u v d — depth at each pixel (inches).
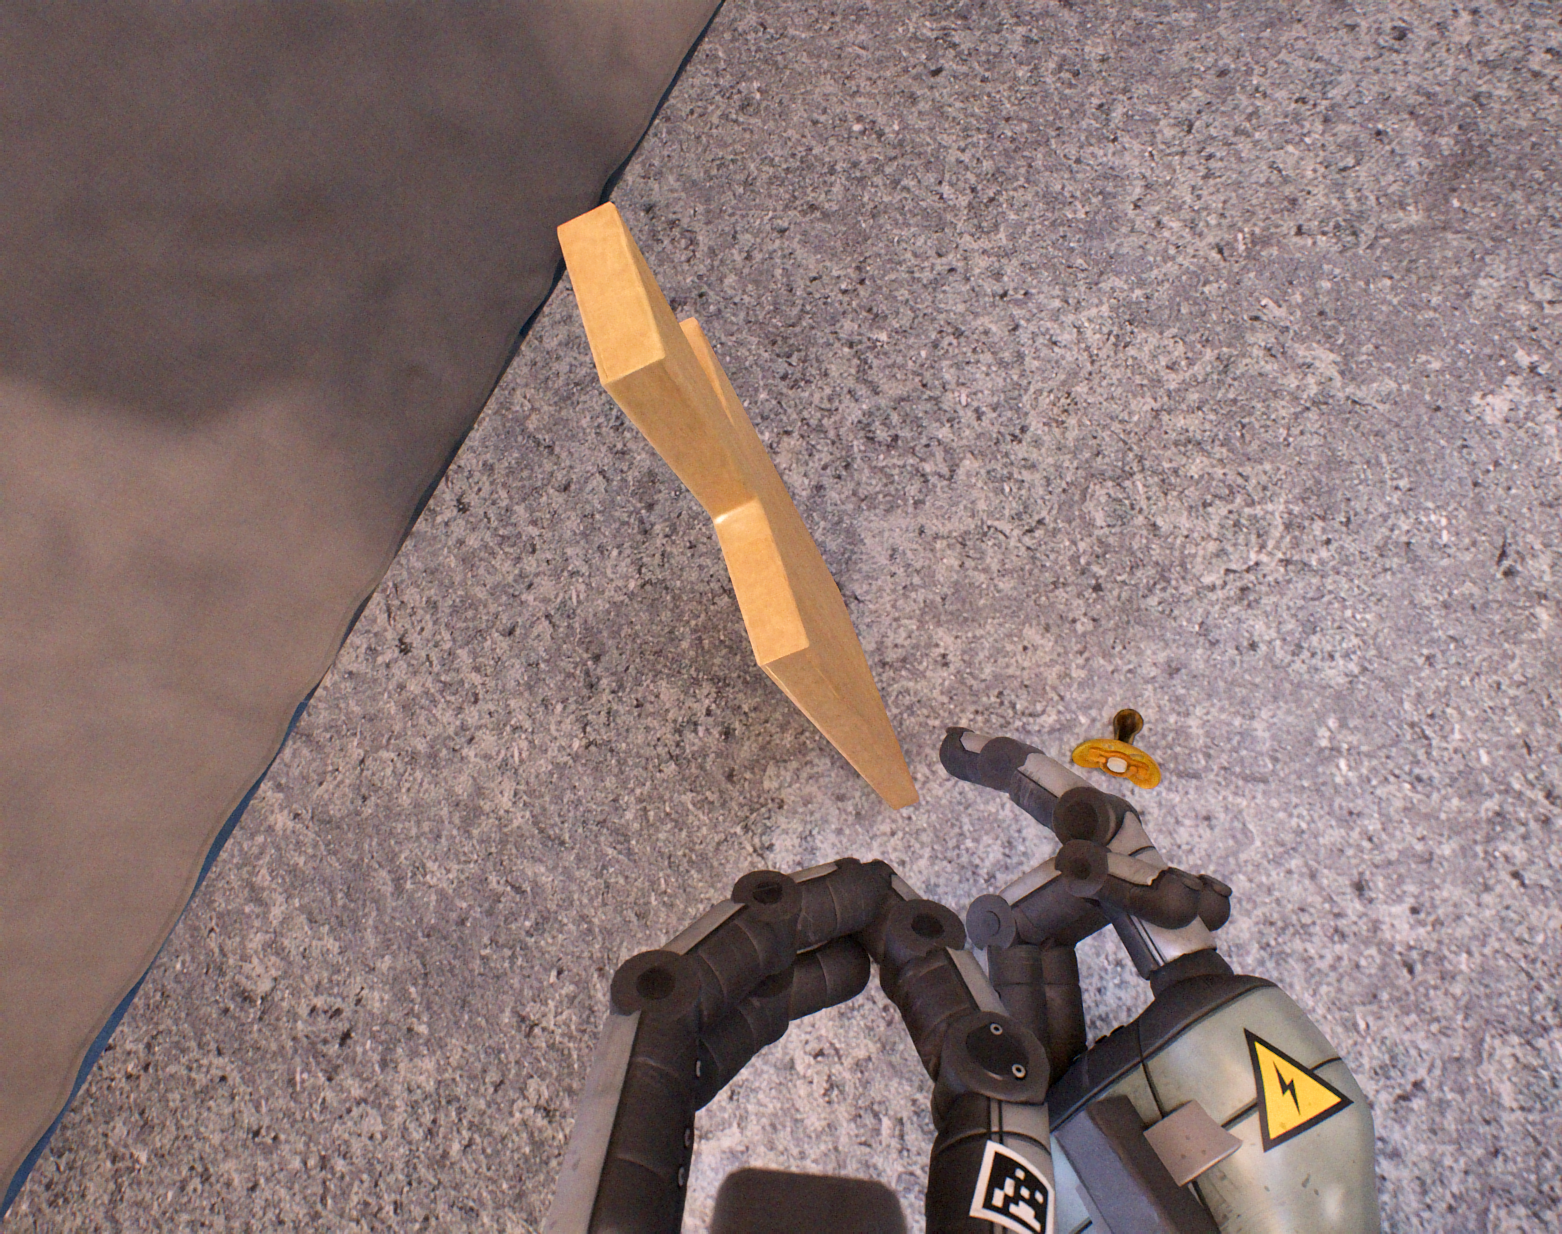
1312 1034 7.94
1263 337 21.13
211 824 24.08
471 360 26.09
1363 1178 7.28
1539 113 21.16
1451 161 21.35
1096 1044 8.79
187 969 23.23
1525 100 21.37
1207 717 18.65
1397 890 16.74
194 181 17.73
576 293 8.36
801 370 24.39
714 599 22.72
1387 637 18.24
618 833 21.29
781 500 14.63
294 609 23.73
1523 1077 15.35
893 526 22.06
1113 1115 7.60
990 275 23.78
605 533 24.31
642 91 28.56
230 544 21.40
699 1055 6.78
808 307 25.05
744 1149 18.25
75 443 17.48
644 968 6.39
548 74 25.16
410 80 21.33
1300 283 21.34
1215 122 23.49
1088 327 22.47
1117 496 20.78
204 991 22.87
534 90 24.76
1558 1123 15.03
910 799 19.09
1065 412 21.85
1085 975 17.65
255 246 19.28
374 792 23.51
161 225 17.60
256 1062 21.82
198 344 19.13
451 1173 19.67
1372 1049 16.04
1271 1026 7.84
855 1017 18.52
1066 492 21.15
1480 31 22.31
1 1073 21.24
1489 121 21.43
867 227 25.44
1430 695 17.68
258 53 18.13
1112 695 19.31
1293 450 20.04
